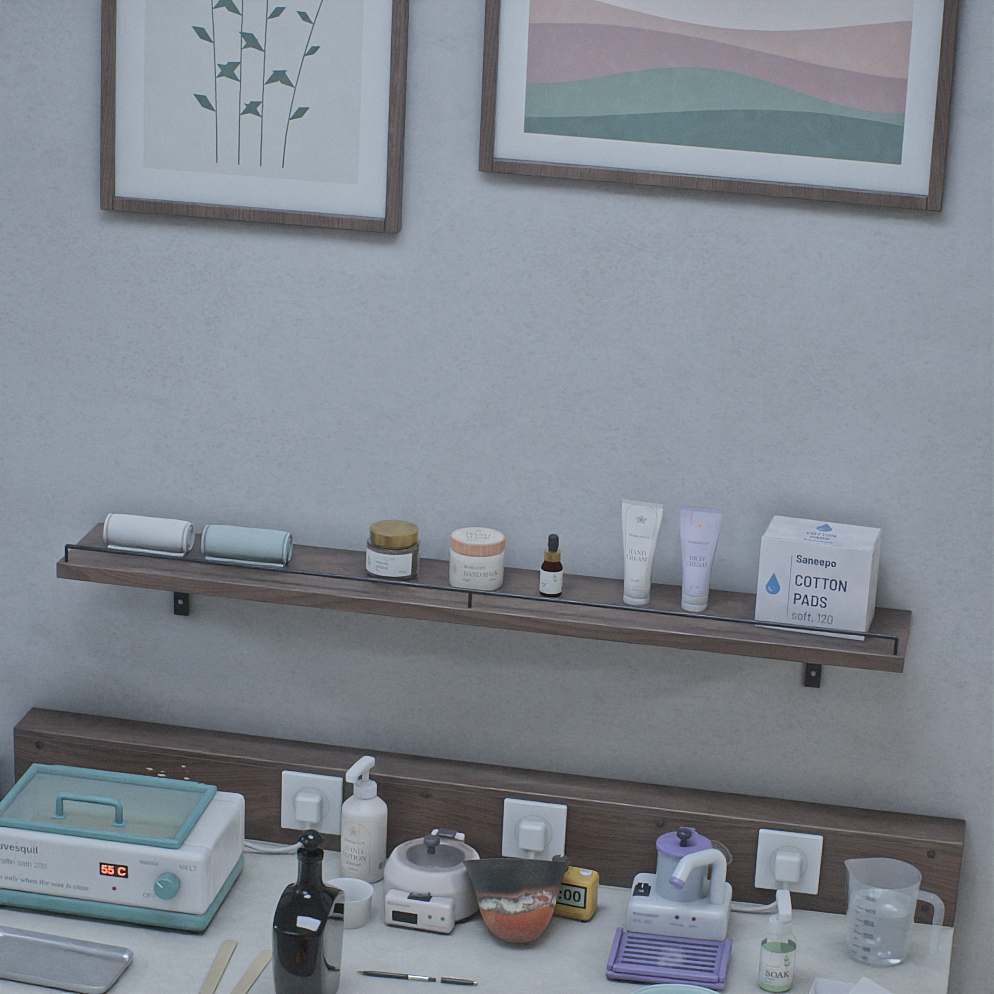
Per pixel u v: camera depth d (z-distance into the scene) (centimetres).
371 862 362.3
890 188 335.1
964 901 364.5
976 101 330.8
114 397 366.1
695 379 349.2
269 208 351.9
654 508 347.5
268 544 357.2
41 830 346.8
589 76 338.3
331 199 350.0
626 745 367.1
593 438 354.4
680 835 348.0
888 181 334.9
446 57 342.4
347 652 371.0
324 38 343.5
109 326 363.0
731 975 343.2
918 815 361.0
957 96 331.1
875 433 346.6
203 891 344.7
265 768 370.1
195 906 345.3
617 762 368.1
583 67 338.1
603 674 364.5
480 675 368.1
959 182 334.4
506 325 352.0
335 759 370.8
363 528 364.8
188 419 364.9
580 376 352.1
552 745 369.3
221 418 363.9
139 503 370.2
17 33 352.6
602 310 348.8
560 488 357.5
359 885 355.2
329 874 365.6
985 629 351.9
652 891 352.4
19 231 361.3
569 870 355.9
